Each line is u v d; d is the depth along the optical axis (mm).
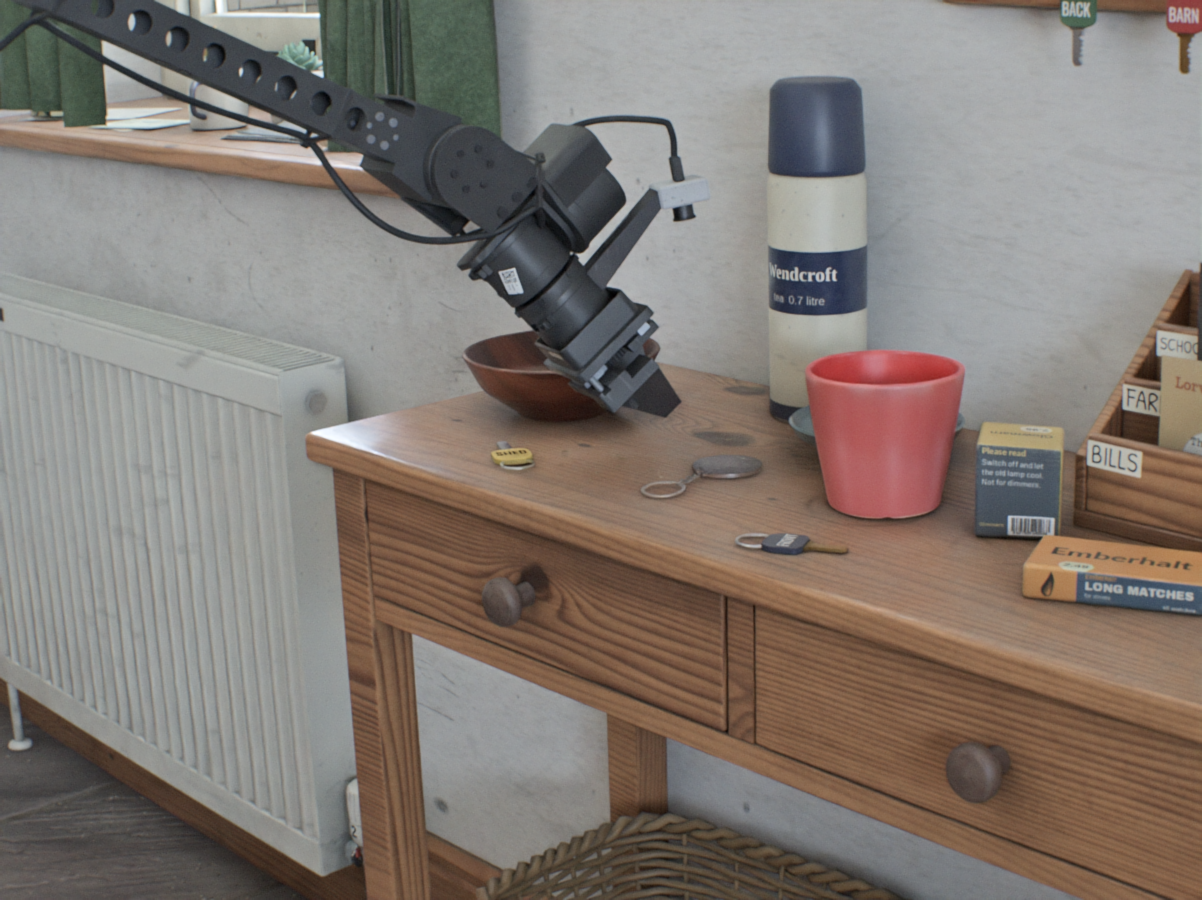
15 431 2587
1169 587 1110
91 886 2479
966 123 1470
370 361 2122
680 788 1881
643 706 1345
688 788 1872
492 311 1946
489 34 1801
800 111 1474
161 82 2965
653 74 1710
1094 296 1416
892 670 1162
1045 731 1083
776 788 1780
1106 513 1256
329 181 2049
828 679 1204
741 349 1699
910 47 1494
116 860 2550
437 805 2206
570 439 1524
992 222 1471
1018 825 1111
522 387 1536
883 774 1185
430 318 2025
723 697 1281
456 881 2178
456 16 1794
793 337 1523
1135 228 1377
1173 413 1221
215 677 2293
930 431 1280
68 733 2899
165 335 2250
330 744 2178
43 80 2386
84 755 2872
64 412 2456
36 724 2988
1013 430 1272
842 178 1489
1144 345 1296
